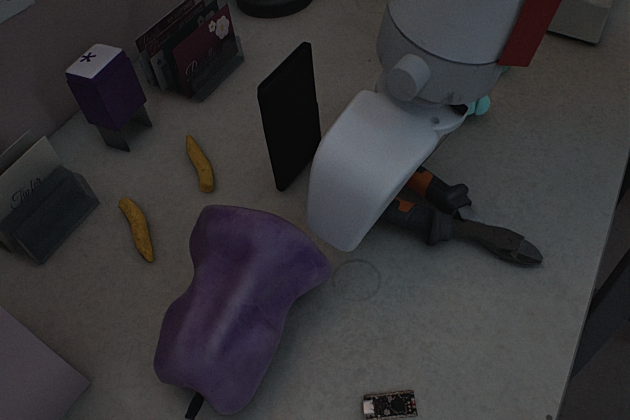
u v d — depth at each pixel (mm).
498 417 322
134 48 528
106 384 337
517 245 383
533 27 245
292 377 338
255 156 454
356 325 359
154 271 387
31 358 281
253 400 330
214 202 424
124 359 347
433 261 389
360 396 331
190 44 465
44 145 386
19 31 407
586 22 522
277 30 562
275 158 397
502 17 239
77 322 363
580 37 538
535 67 521
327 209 301
